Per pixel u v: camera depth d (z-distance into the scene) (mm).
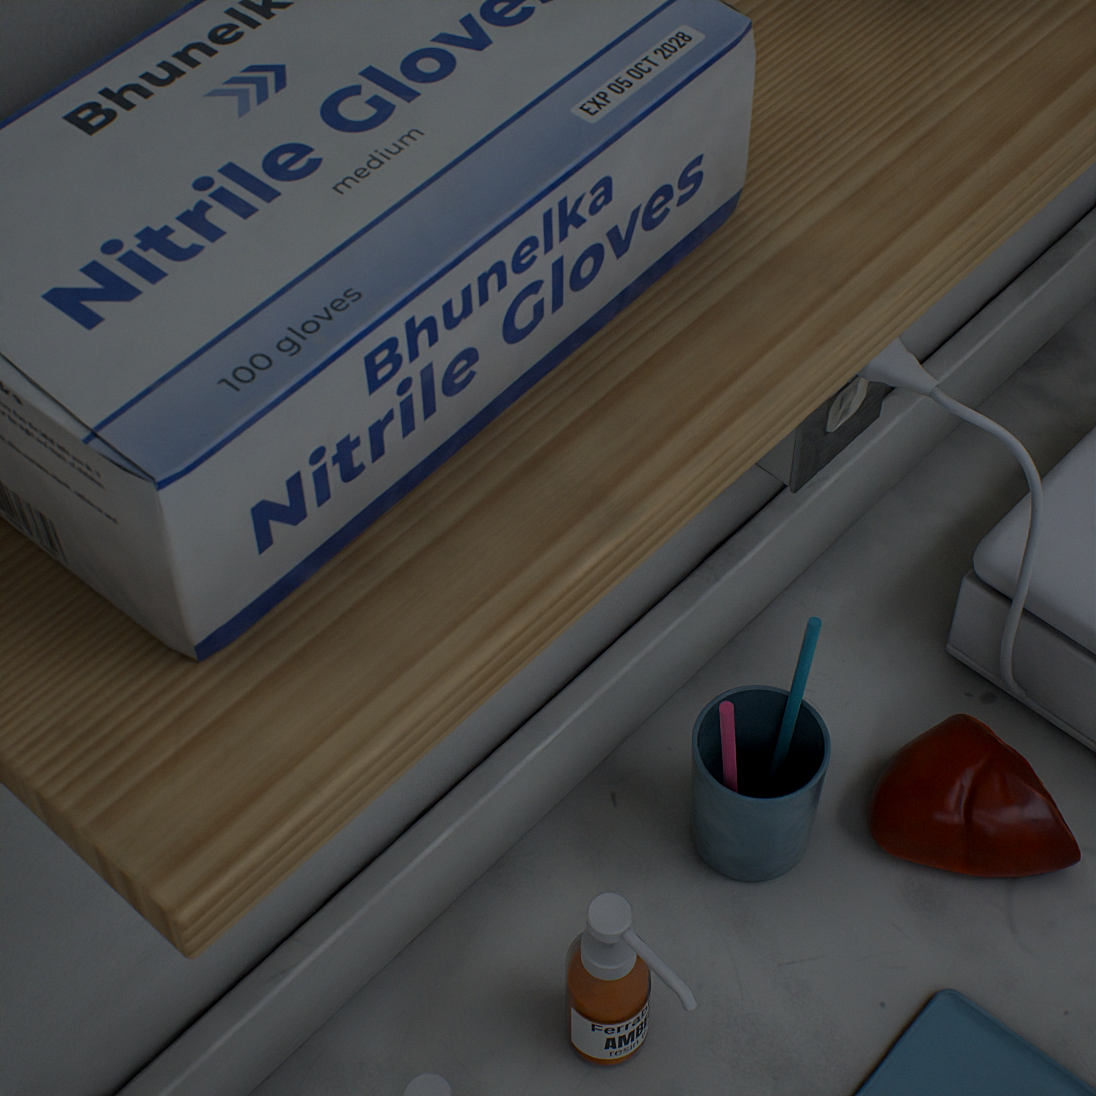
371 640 477
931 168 585
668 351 538
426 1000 1029
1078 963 1043
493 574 490
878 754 1124
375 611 483
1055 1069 999
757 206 575
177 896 434
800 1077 1003
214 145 490
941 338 1234
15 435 454
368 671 472
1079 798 1106
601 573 499
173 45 516
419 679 470
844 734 1132
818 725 1036
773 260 560
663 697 1137
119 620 481
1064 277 1282
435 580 489
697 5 526
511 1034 1017
